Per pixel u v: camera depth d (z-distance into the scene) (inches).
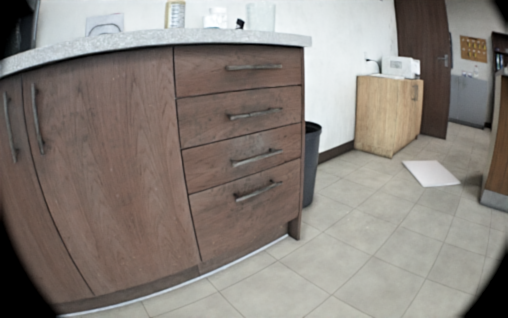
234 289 33.15
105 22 26.15
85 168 20.28
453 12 121.42
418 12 94.57
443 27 85.81
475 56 117.20
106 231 22.44
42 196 17.01
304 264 38.29
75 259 19.77
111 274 23.03
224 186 31.76
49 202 17.63
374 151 86.91
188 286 33.14
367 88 84.22
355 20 81.43
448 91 93.13
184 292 31.74
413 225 44.07
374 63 95.04
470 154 78.29
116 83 21.03
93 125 20.27
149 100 23.67
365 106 86.52
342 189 63.72
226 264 38.15
